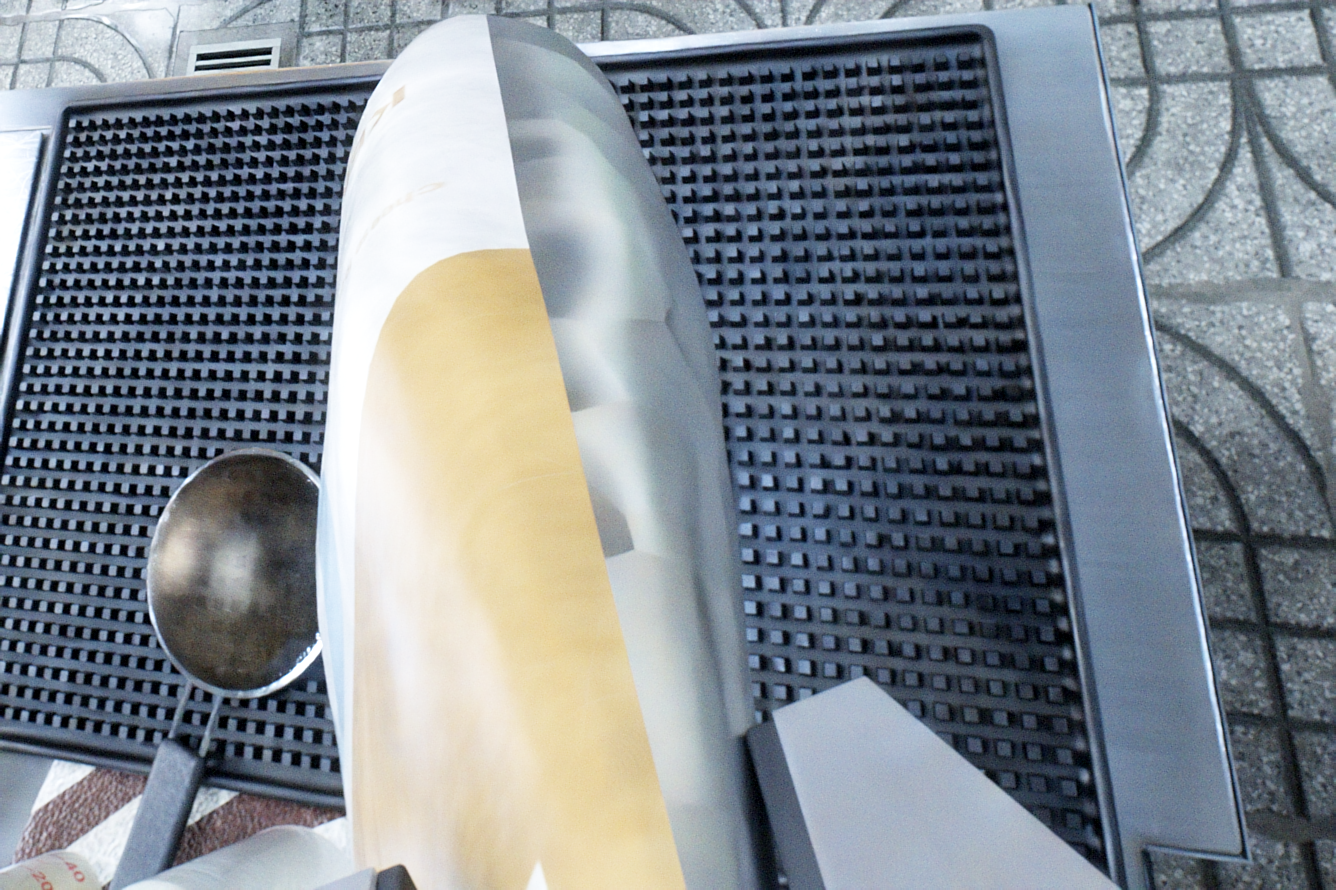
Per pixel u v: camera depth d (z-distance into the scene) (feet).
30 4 6.084
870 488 1.338
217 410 1.694
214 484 1.570
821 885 0.196
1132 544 1.255
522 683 0.252
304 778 1.470
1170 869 3.132
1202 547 3.374
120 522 1.709
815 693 1.299
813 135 1.538
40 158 2.063
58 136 2.019
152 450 1.715
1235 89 3.803
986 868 0.177
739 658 0.260
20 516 1.758
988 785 0.192
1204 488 3.426
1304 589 3.252
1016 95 1.480
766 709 1.312
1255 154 3.710
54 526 1.721
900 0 4.341
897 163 1.492
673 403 0.340
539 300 0.385
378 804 0.349
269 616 1.465
